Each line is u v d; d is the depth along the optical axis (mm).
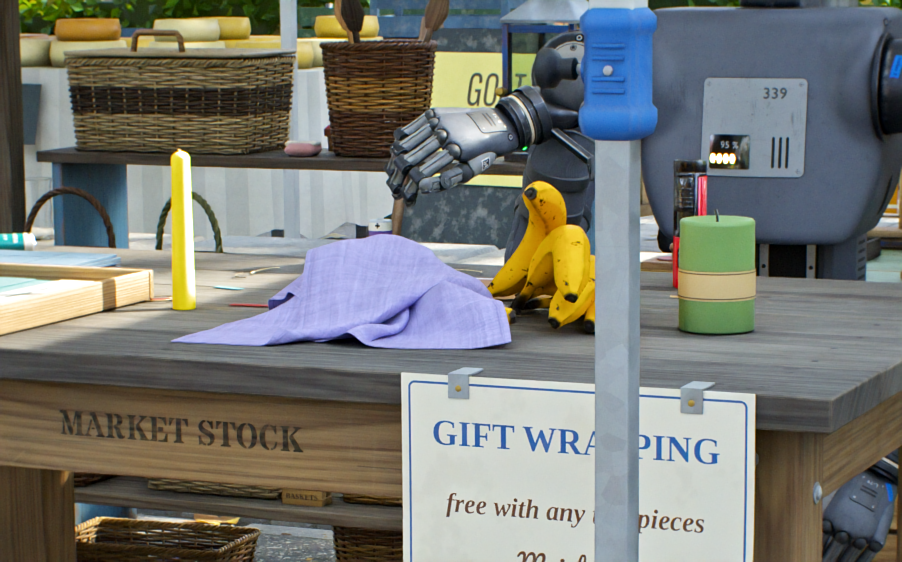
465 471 2140
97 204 4714
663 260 3984
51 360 2282
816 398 2016
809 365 2175
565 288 2320
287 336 2300
